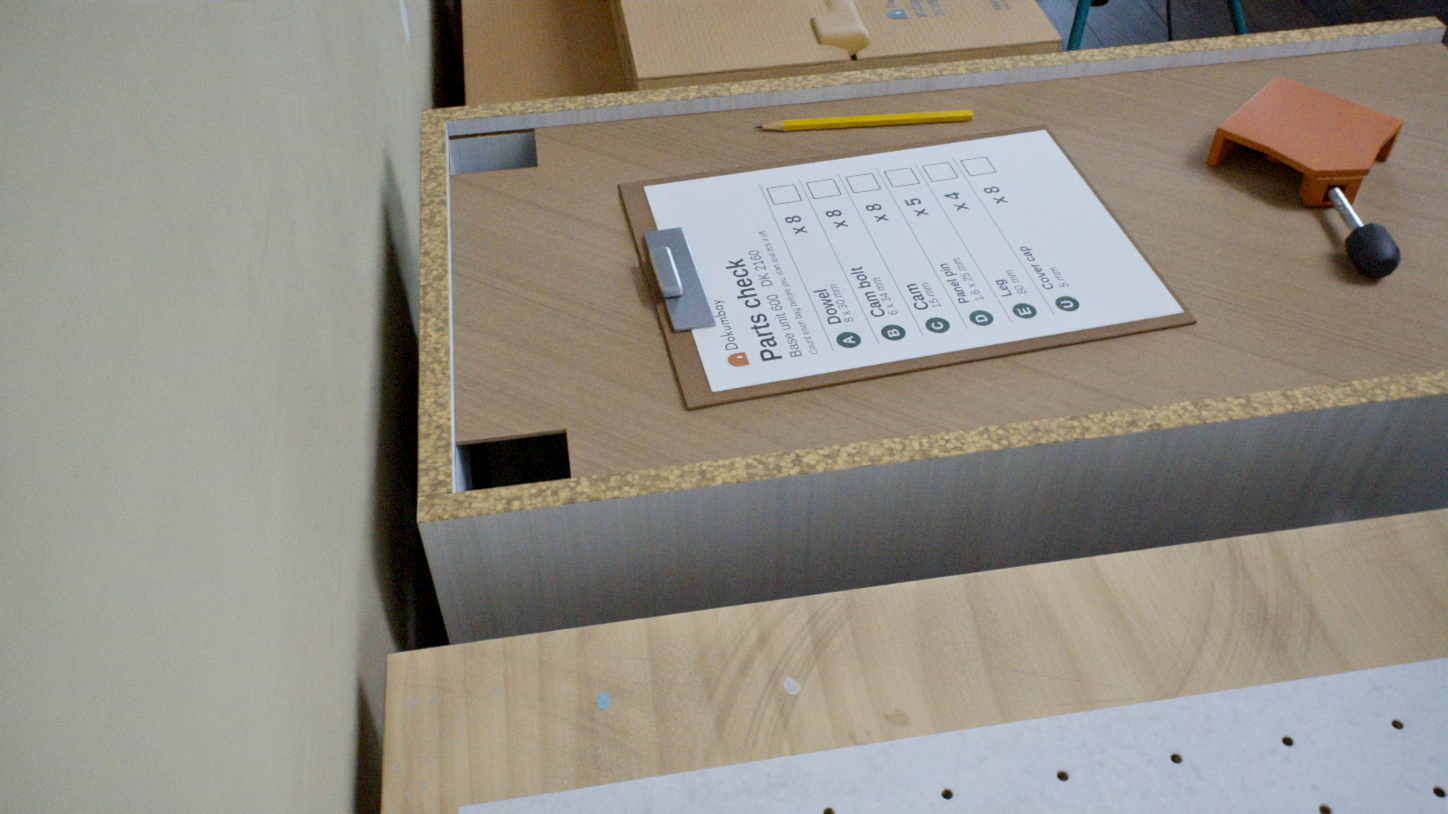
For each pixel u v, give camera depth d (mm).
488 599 704
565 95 1318
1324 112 892
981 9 1254
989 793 528
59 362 300
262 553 460
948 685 586
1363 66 995
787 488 681
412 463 883
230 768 393
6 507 265
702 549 705
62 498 293
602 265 823
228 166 479
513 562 686
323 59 720
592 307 793
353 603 616
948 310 784
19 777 256
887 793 528
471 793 548
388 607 715
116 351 338
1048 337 767
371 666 643
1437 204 866
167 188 400
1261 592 623
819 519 703
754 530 701
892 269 813
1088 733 548
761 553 716
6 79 290
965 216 853
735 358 754
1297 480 751
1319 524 787
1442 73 987
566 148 920
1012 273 810
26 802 258
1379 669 570
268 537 472
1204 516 761
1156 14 2276
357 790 575
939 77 965
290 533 506
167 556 359
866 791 529
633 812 522
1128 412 706
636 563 704
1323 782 531
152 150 390
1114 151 914
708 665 594
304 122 640
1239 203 868
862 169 893
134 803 314
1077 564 636
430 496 664
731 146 921
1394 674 568
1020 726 550
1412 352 760
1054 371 750
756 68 1179
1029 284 802
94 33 352
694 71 1173
